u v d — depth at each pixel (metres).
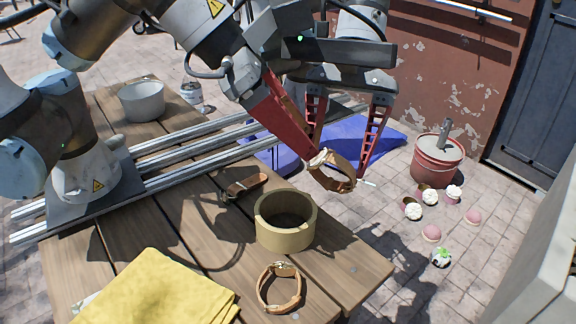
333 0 0.308
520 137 1.590
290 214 0.513
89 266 0.404
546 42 1.282
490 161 1.781
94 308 0.336
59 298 0.355
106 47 0.275
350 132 1.991
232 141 0.676
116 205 0.498
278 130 0.312
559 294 0.541
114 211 0.497
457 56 1.637
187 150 0.615
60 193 0.456
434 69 1.783
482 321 0.872
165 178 0.542
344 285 0.408
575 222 0.682
